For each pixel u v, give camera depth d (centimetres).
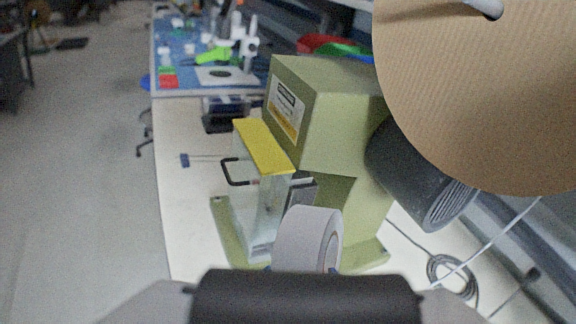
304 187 48.2
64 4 501.5
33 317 97.2
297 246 20.5
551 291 43.1
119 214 162.9
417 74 26.6
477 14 19.7
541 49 15.5
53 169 179.3
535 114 16.7
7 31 210.0
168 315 8.7
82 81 306.4
